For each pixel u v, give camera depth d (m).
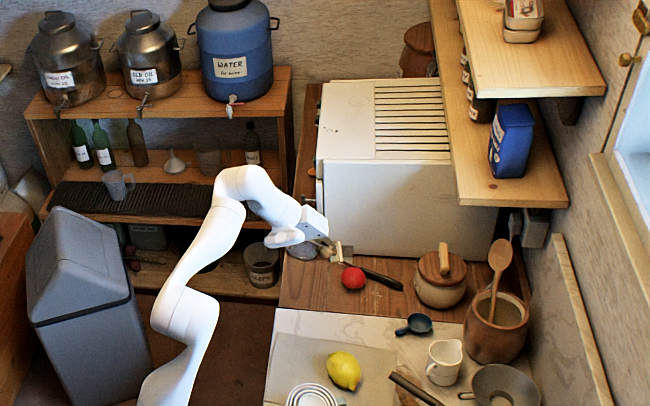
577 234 1.256
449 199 1.606
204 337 1.052
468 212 1.617
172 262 3.042
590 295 1.179
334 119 1.759
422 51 2.087
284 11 2.390
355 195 1.678
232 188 1.239
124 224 3.166
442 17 1.943
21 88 2.991
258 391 2.533
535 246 1.477
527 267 1.605
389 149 1.620
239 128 2.810
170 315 1.053
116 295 2.206
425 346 1.571
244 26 2.178
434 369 1.459
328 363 1.529
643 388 0.958
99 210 2.710
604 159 1.134
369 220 1.723
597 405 1.069
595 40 1.189
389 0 2.258
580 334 1.157
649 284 0.928
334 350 1.610
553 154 1.405
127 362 2.452
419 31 2.165
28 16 2.710
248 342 2.718
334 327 1.666
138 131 2.977
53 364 2.387
